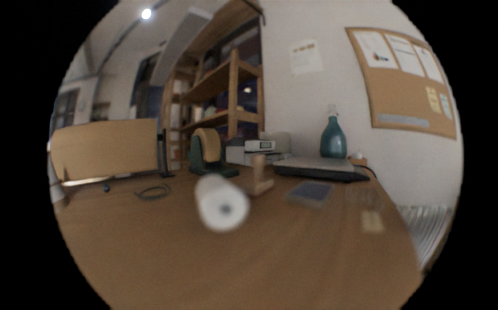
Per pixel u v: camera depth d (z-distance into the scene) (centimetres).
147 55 153.1
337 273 5.1
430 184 19.3
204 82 88.5
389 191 41.0
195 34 59.7
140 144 23.3
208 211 10.5
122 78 132.2
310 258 7.3
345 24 36.3
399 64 22.9
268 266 7.0
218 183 12.4
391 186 40.3
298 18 55.2
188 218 13.0
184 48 73.0
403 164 35.0
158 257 6.2
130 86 155.5
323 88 60.1
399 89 29.2
